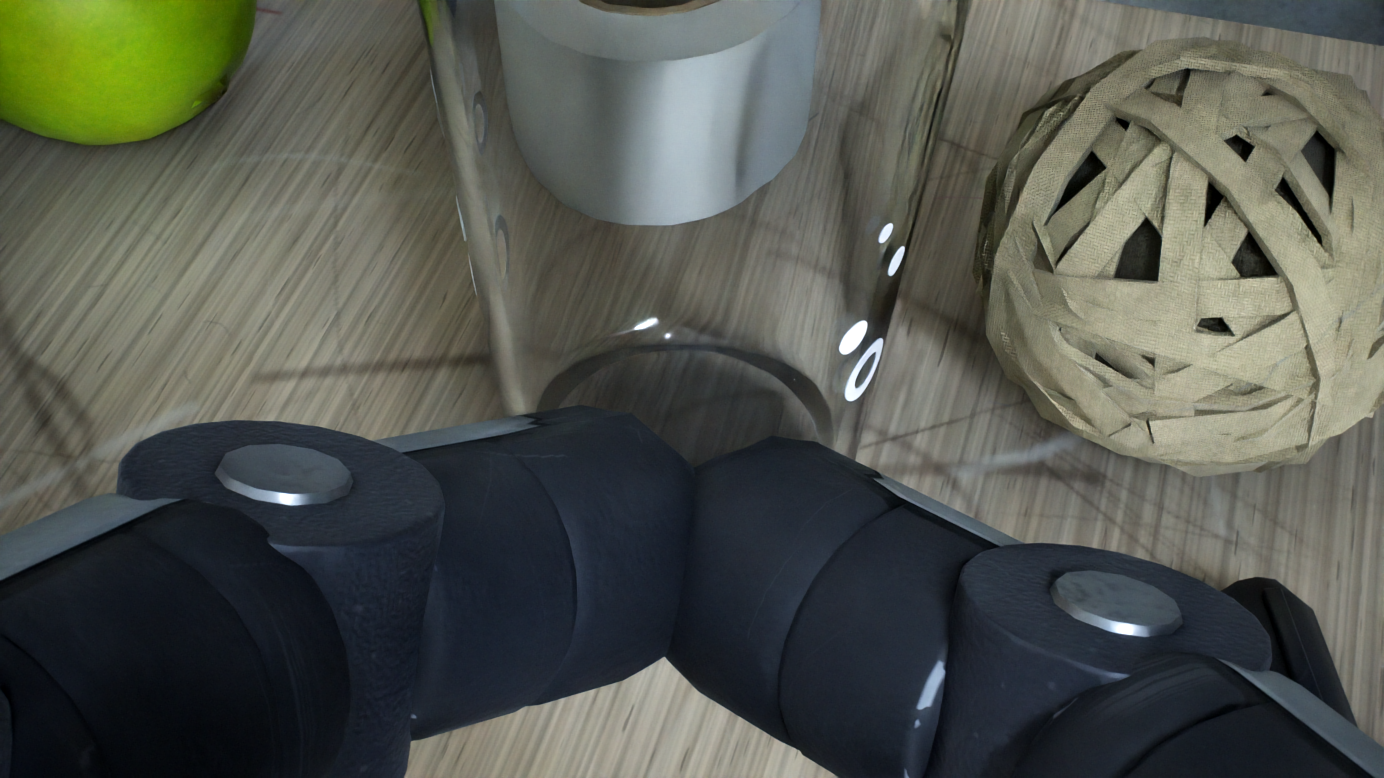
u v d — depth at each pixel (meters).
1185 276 0.355
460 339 0.421
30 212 0.446
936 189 0.457
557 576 0.119
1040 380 0.379
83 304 0.426
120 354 0.416
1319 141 0.370
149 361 0.414
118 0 0.420
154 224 0.444
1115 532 0.387
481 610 0.115
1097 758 0.104
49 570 0.097
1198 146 0.360
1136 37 0.499
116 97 0.430
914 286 0.435
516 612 0.117
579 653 0.122
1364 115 0.370
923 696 0.115
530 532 0.118
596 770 0.348
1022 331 0.376
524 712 0.356
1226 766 0.101
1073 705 0.108
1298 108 0.368
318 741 0.104
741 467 0.128
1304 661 0.341
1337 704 0.339
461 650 0.115
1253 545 0.386
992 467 0.398
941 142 0.469
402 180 0.456
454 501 0.116
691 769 0.348
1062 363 0.370
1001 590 0.115
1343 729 0.106
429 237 0.443
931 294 0.433
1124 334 0.360
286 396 0.408
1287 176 0.359
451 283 0.433
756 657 0.122
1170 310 0.357
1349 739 0.105
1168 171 0.361
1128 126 0.375
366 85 0.480
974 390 0.413
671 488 0.126
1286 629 0.346
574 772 0.347
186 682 0.096
